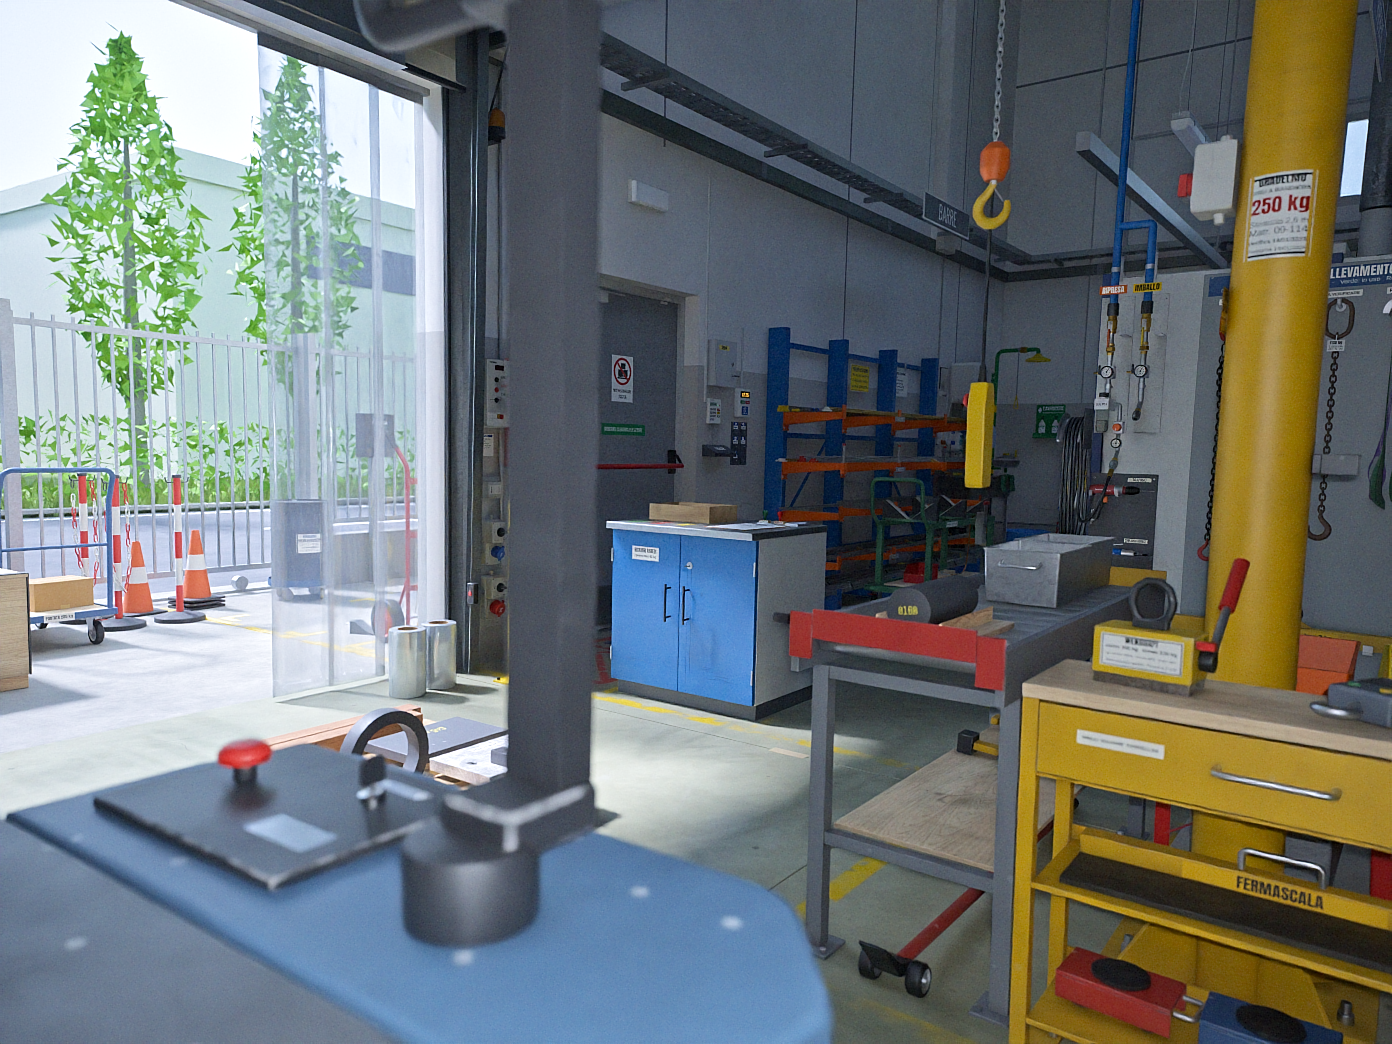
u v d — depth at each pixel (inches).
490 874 27.47
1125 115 158.39
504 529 198.63
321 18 158.57
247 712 163.82
